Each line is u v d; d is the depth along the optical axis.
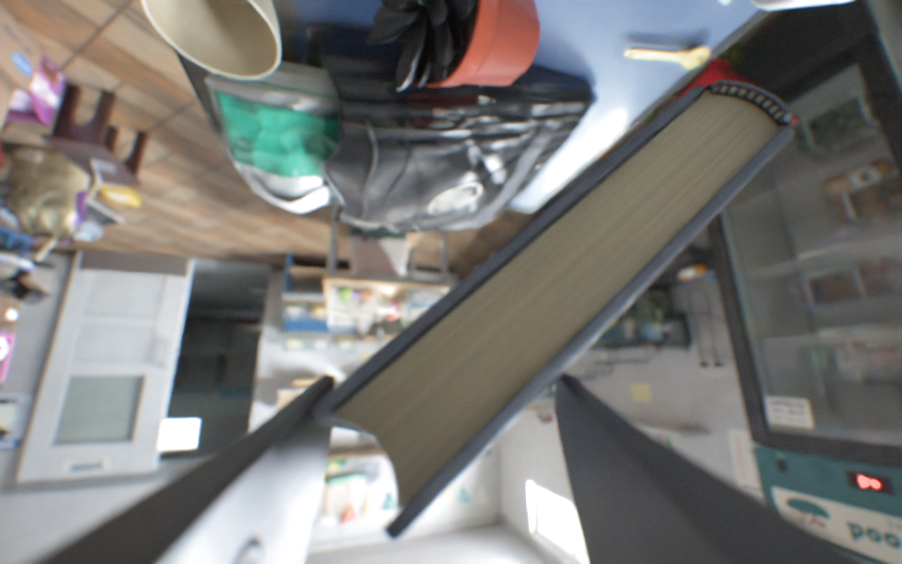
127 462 3.160
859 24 1.047
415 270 4.071
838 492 1.022
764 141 0.104
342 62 0.359
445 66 0.281
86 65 1.441
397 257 2.595
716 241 1.406
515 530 3.797
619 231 0.094
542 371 0.076
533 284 0.089
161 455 5.841
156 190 2.395
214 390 6.286
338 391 0.077
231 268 4.096
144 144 1.813
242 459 0.057
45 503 2.967
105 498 3.091
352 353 4.044
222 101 0.375
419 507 0.067
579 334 0.079
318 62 0.405
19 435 3.015
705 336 1.977
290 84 0.393
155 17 0.289
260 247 3.454
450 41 0.270
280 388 3.727
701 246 2.034
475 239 3.317
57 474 2.998
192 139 1.892
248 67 0.343
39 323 3.238
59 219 1.938
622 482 0.061
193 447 6.056
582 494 0.077
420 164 0.440
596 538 0.071
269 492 0.061
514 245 0.090
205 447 6.053
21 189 1.866
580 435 0.078
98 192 2.412
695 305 2.045
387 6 0.288
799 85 1.178
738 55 1.182
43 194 1.900
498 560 3.270
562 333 0.083
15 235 2.577
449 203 0.534
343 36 0.363
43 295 1.882
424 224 0.629
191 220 2.852
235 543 0.052
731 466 1.805
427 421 0.076
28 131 1.817
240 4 0.336
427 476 0.072
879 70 1.000
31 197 1.875
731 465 1.805
